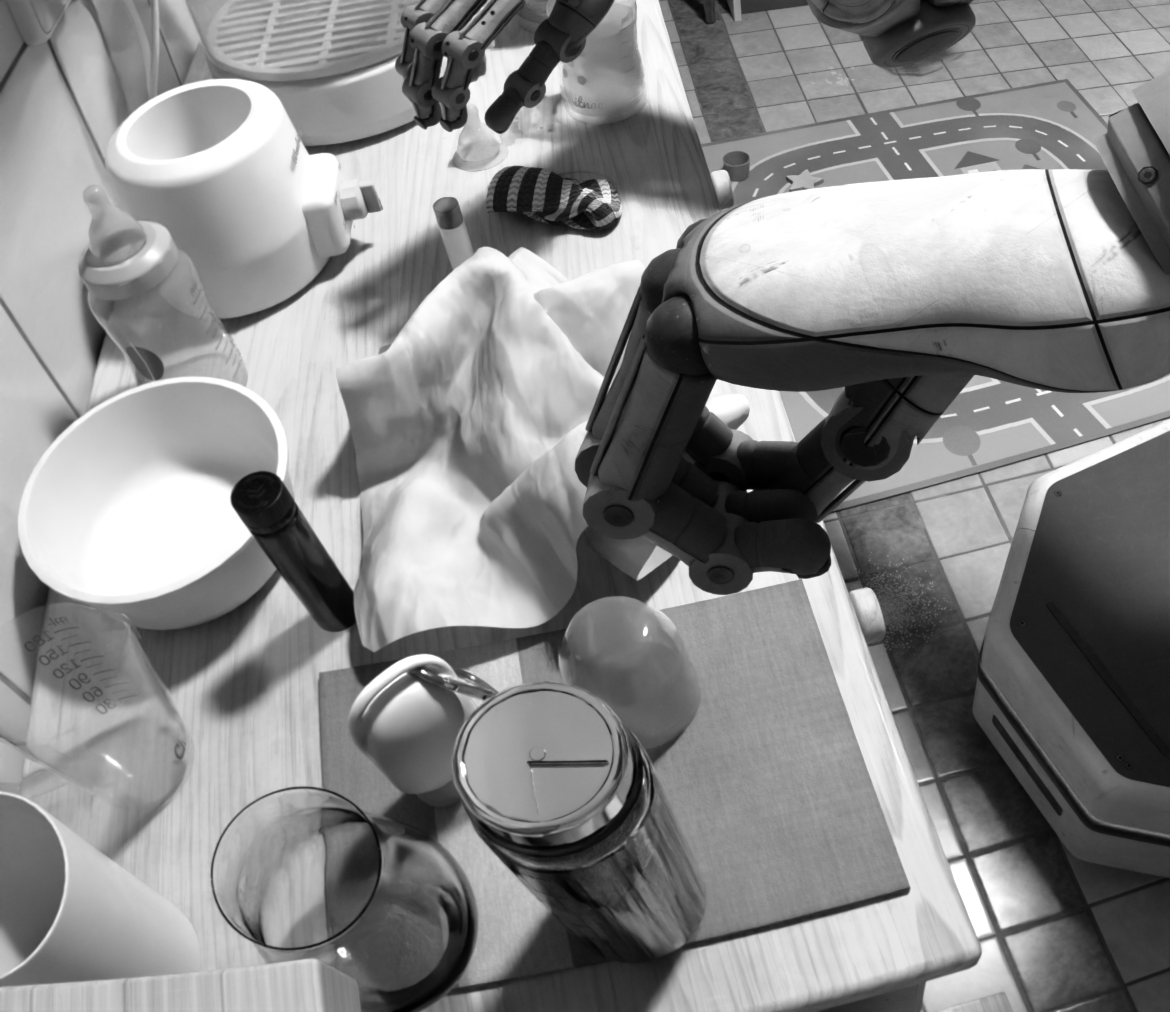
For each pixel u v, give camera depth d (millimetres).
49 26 614
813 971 404
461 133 831
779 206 257
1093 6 2712
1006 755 1236
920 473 1620
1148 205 224
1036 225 231
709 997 392
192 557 525
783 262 233
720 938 412
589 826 296
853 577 1484
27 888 345
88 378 623
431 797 432
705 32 2544
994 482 1620
